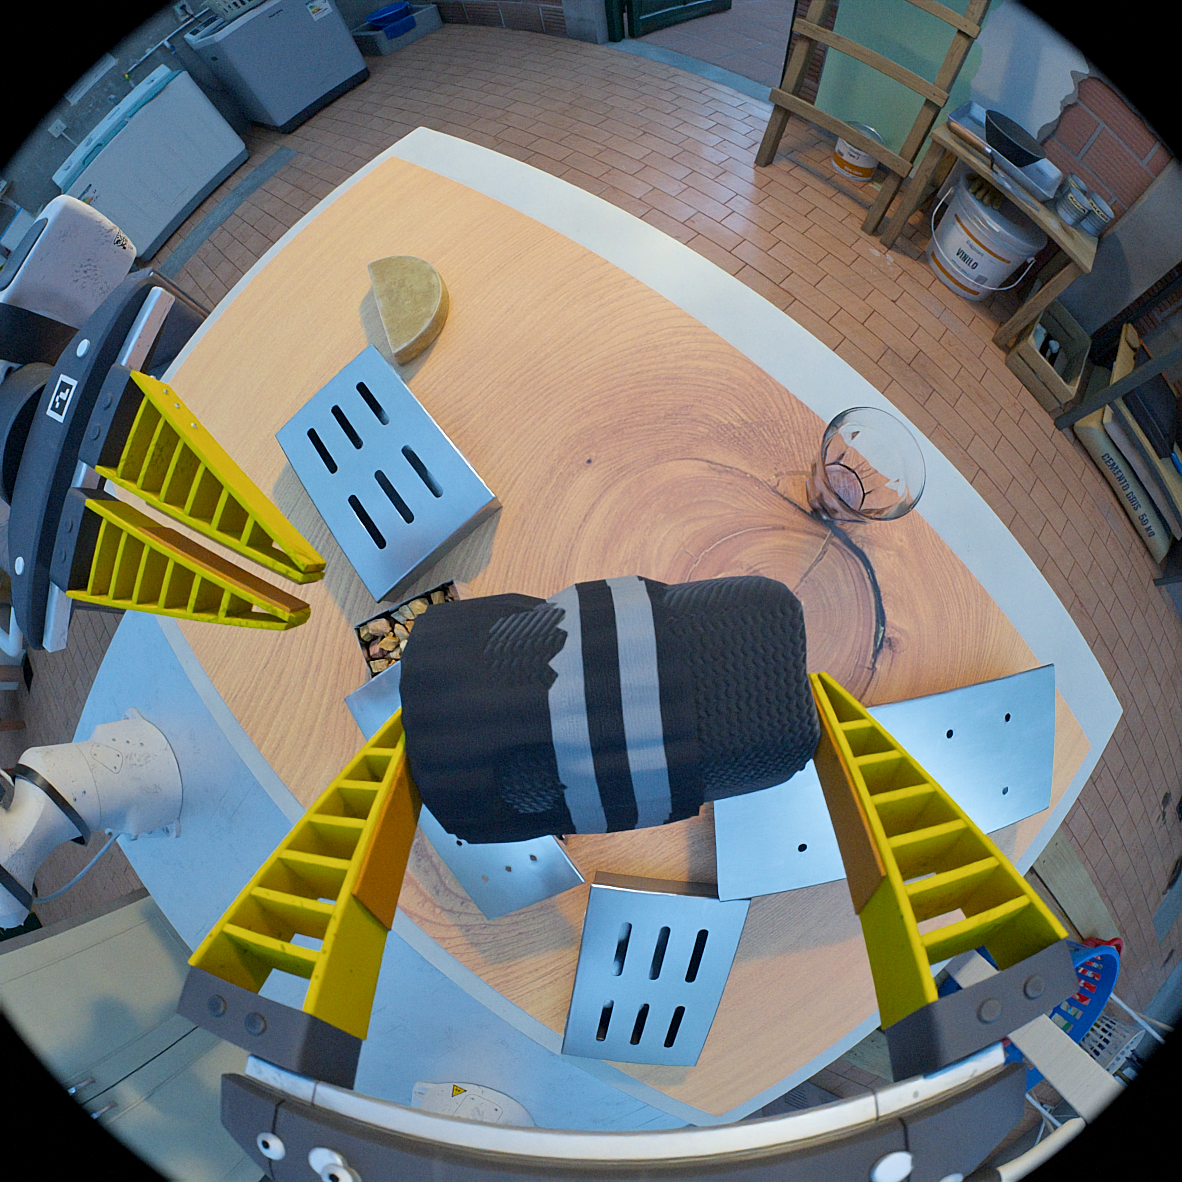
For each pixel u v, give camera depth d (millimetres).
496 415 448
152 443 100
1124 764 998
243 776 488
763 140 1170
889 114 977
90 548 105
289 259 497
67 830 297
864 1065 607
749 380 433
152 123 855
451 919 412
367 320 472
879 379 1182
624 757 99
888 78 829
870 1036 617
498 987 402
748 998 382
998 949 59
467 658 103
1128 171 384
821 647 408
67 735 1329
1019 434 1132
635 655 101
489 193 480
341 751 434
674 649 103
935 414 1161
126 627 523
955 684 393
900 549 409
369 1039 447
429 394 456
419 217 483
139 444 102
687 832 404
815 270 1223
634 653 101
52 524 96
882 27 628
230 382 485
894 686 399
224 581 108
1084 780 366
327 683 441
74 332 104
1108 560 1069
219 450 116
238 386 483
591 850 409
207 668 455
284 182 1459
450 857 374
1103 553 1073
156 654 513
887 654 402
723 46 1368
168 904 485
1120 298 764
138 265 1542
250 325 491
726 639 104
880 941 67
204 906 480
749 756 102
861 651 405
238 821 484
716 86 1331
